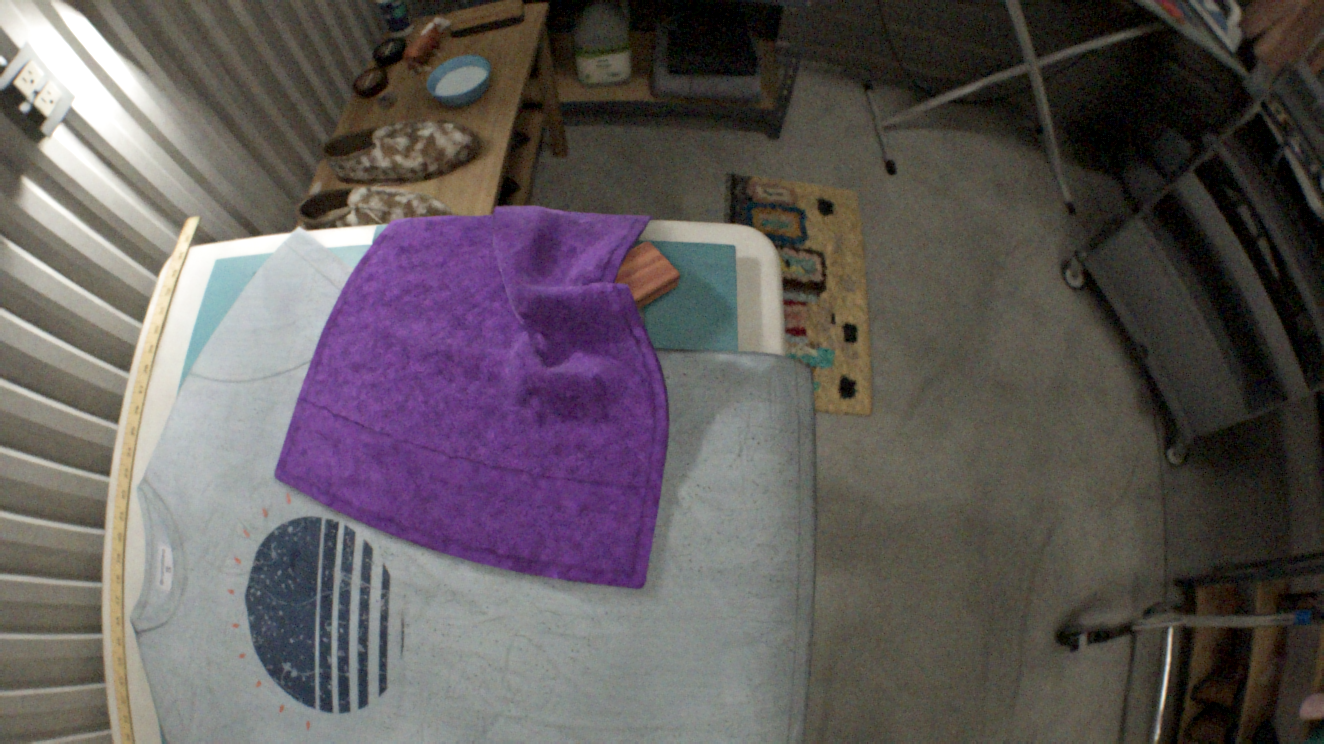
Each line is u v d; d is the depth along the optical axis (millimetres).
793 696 360
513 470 399
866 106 1473
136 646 357
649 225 481
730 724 343
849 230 1311
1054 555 1069
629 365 418
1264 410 704
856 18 1290
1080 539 1076
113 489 408
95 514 404
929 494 1128
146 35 360
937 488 1132
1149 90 1123
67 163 308
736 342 436
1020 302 1272
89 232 371
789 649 367
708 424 412
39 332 313
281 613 366
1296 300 1323
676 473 402
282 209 772
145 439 426
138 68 378
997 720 955
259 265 469
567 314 413
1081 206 1386
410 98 856
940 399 1194
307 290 453
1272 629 610
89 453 402
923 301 1269
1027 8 1049
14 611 242
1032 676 981
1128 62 1060
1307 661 776
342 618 367
